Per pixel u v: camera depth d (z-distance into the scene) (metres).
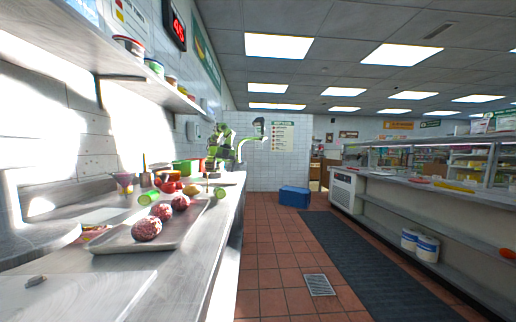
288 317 1.002
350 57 2.988
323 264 1.477
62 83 0.592
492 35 2.365
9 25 0.429
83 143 0.668
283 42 2.598
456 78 3.738
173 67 1.412
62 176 0.595
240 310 1.040
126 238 0.381
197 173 1.319
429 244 1.331
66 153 0.607
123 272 0.263
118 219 0.488
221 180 1.044
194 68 1.915
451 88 4.321
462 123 8.229
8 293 0.222
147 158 1.076
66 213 0.524
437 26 2.213
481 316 1.032
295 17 2.114
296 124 3.841
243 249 1.675
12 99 0.469
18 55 0.480
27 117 0.501
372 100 5.459
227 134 0.729
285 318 0.996
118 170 0.844
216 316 0.781
